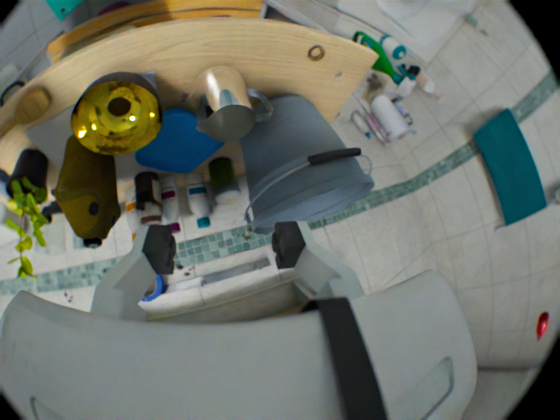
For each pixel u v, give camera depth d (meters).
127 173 0.404
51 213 0.272
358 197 0.417
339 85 0.350
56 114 0.152
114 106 0.196
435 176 0.721
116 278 0.050
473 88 0.338
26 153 0.142
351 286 0.061
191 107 0.308
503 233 0.349
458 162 0.566
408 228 0.775
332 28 0.369
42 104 0.109
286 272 0.580
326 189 0.252
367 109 0.826
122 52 0.146
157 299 0.463
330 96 0.383
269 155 0.311
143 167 0.413
